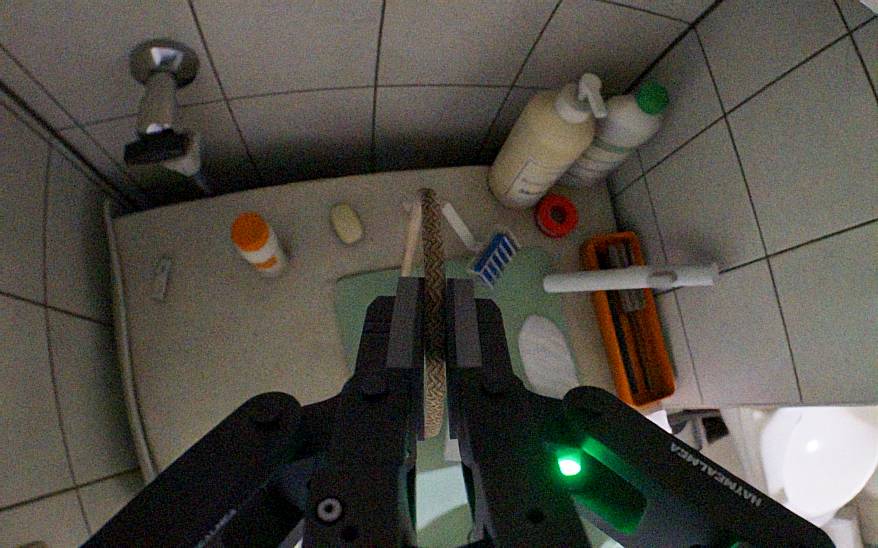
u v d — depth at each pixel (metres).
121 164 0.246
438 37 0.323
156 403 0.252
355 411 0.062
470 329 0.090
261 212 0.331
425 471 0.396
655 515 0.075
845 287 0.350
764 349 0.437
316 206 0.365
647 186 0.534
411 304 0.090
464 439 0.078
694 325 0.517
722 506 0.071
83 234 0.213
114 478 0.214
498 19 0.327
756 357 0.448
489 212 0.477
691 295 0.510
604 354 0.538
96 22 0.125
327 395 0.355
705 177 0.450
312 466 0.058
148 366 0.251
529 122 0.360
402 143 0.476
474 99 0.441
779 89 0.352
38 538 0.115
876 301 0.329
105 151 0.220
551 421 0.082
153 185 0.303
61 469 0.152
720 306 0.475
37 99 0.132
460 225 0.412
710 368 0.510
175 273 0.275
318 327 0.357
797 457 0.902
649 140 0.509
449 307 0.094
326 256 0.368
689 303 0.516
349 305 0.375
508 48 0.373
